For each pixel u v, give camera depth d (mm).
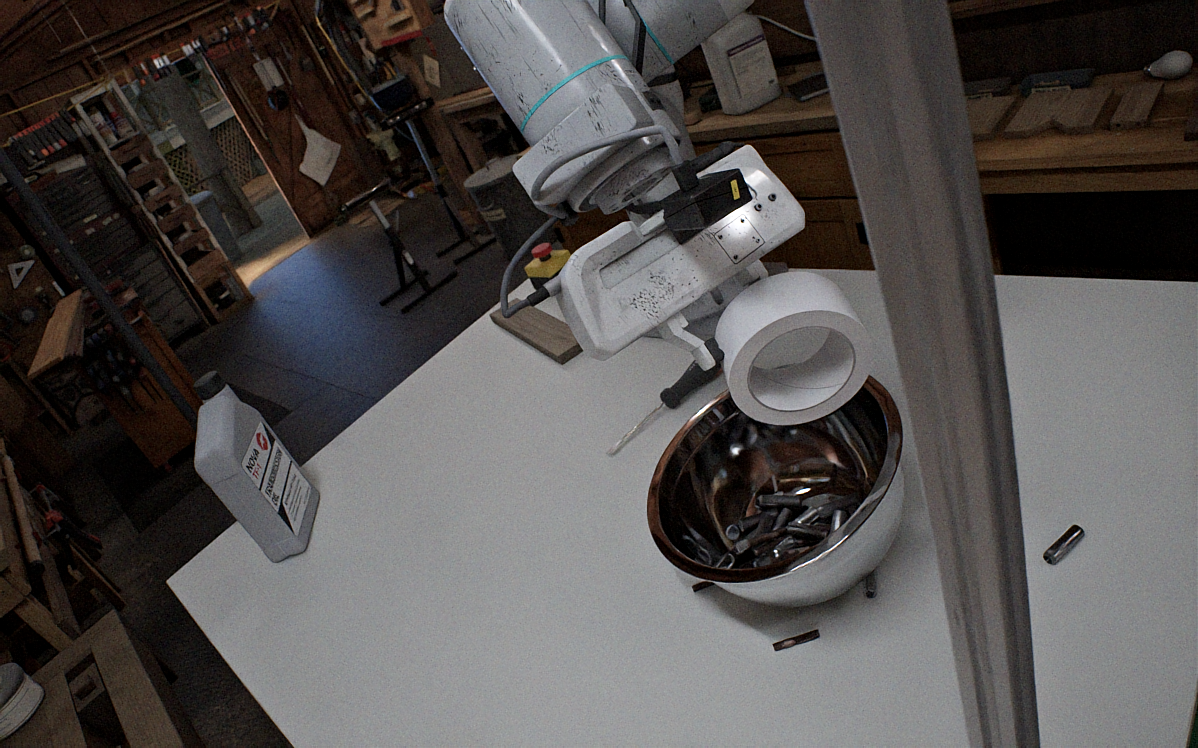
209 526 3164
